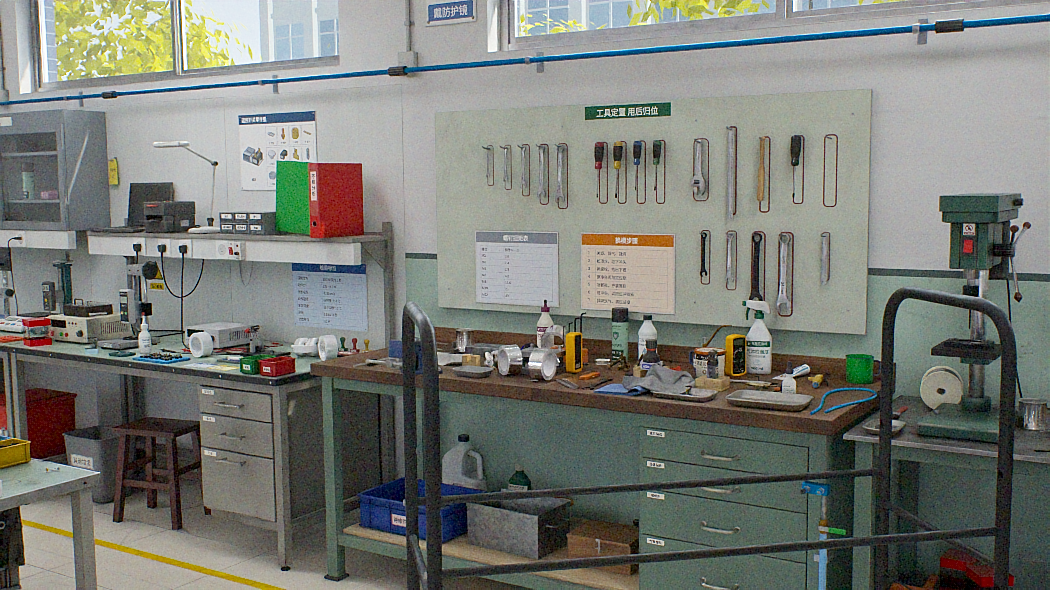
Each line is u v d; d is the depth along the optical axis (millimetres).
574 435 4359
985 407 3196
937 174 3519
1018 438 3026
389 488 4371
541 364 3666
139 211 5591
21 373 5184
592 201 4173
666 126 3978
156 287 5644
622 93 4101
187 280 5517
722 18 3965
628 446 4231
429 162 4622
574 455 4368
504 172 4351
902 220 3592
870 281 3667
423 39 4577
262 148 5137
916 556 3637
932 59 3494
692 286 3982
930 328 3577
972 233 3012
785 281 3761
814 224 3716
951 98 3475
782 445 3186
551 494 2564
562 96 4242
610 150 4111
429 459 2007
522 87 4337
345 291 4940
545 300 4259
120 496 4931
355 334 4938
